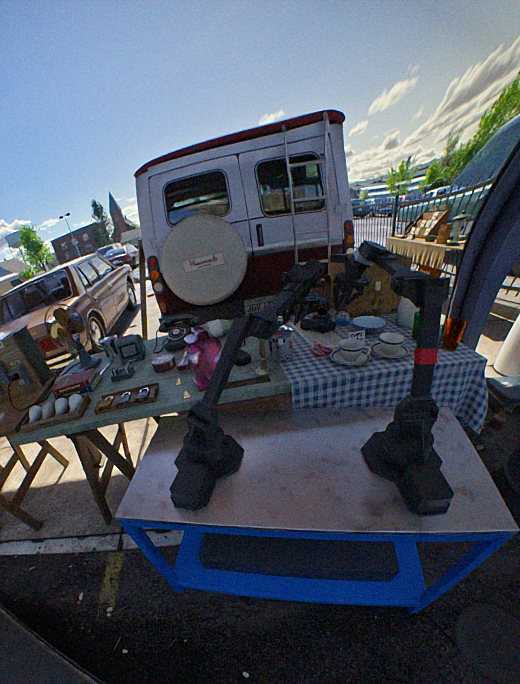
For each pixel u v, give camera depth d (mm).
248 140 1552
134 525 785
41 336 2844
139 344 1266
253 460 797
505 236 1110
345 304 835
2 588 1445
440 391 843
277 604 1100
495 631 766
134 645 1104
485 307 1358
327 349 973
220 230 1822
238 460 798
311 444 788
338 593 936
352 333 949
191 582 1109
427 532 524
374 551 912
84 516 1712
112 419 985
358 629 947
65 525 1694
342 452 739
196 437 790
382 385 851
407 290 454
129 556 1433
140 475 864
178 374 1096
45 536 1664
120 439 1841
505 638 743
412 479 564
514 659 702
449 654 773
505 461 1012
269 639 1011
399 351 865
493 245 1208
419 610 873
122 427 1859
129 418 982
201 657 1019
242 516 674
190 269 2036
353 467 694
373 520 579
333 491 659
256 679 918
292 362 963
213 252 1940
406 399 568
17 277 7428
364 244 623
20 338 1347
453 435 677
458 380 798
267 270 2235
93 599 1298
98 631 1176
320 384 861
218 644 1041
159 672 1007
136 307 5729
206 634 1080
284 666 928
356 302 1102
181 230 1827
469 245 1275
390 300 1076
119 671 1034
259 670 939
